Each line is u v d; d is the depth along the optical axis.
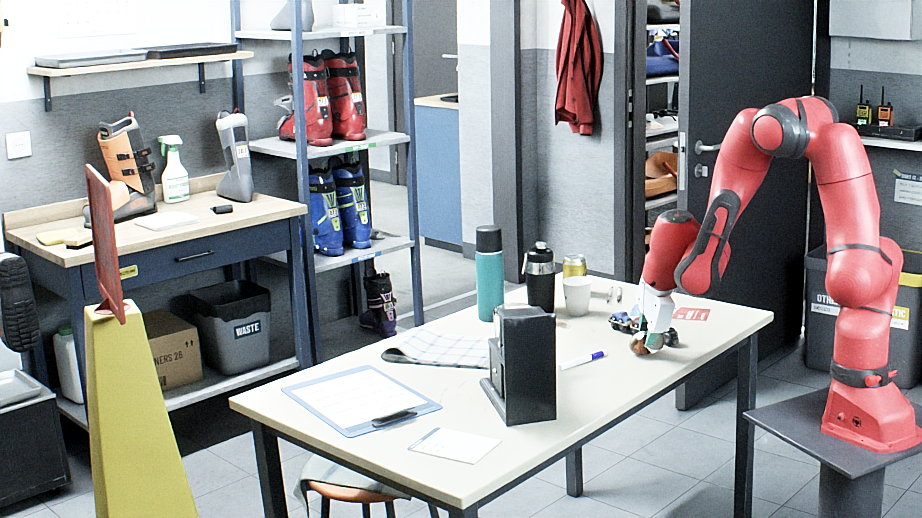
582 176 5.146
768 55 3.993
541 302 2.605
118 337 1.626
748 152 2.052
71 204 3.127
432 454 1.809
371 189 7.450
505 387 1.929
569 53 4.883
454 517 1.726
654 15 5.338
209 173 3.636
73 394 2.995
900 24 3.963
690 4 3.456
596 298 2.768
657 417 3.688
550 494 3.090
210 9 3.556
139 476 1.652
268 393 2.040
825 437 1.975
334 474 2.253
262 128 3.825
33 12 2.961
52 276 2.809
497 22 5.058
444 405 2.036
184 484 1.709
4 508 2.685
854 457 1.888
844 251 1.909
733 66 3.762
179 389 3.196
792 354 4.349
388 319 4.022
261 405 1.978
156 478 1.673
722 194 2.067
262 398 2.012
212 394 3.210
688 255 2.116
